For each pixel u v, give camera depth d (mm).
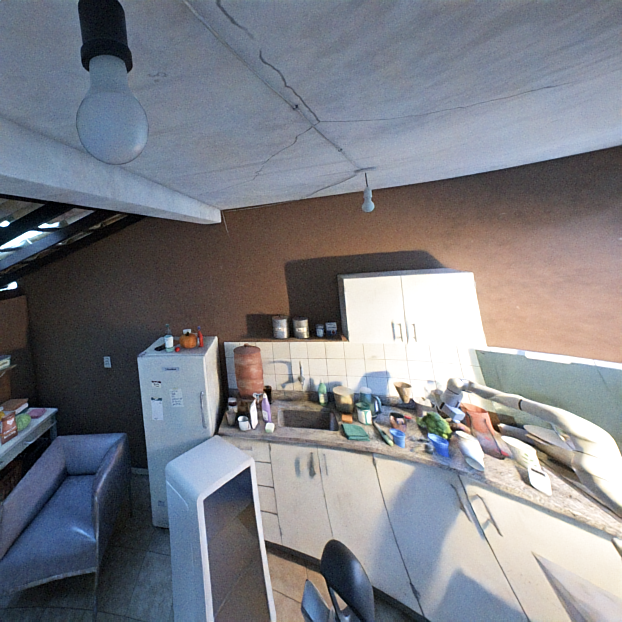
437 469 2287
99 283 3560
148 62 538
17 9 420
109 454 2782
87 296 3612
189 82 617
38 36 461
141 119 258
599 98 1264
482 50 701
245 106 754
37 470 2733
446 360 2698
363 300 2554
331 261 2886
